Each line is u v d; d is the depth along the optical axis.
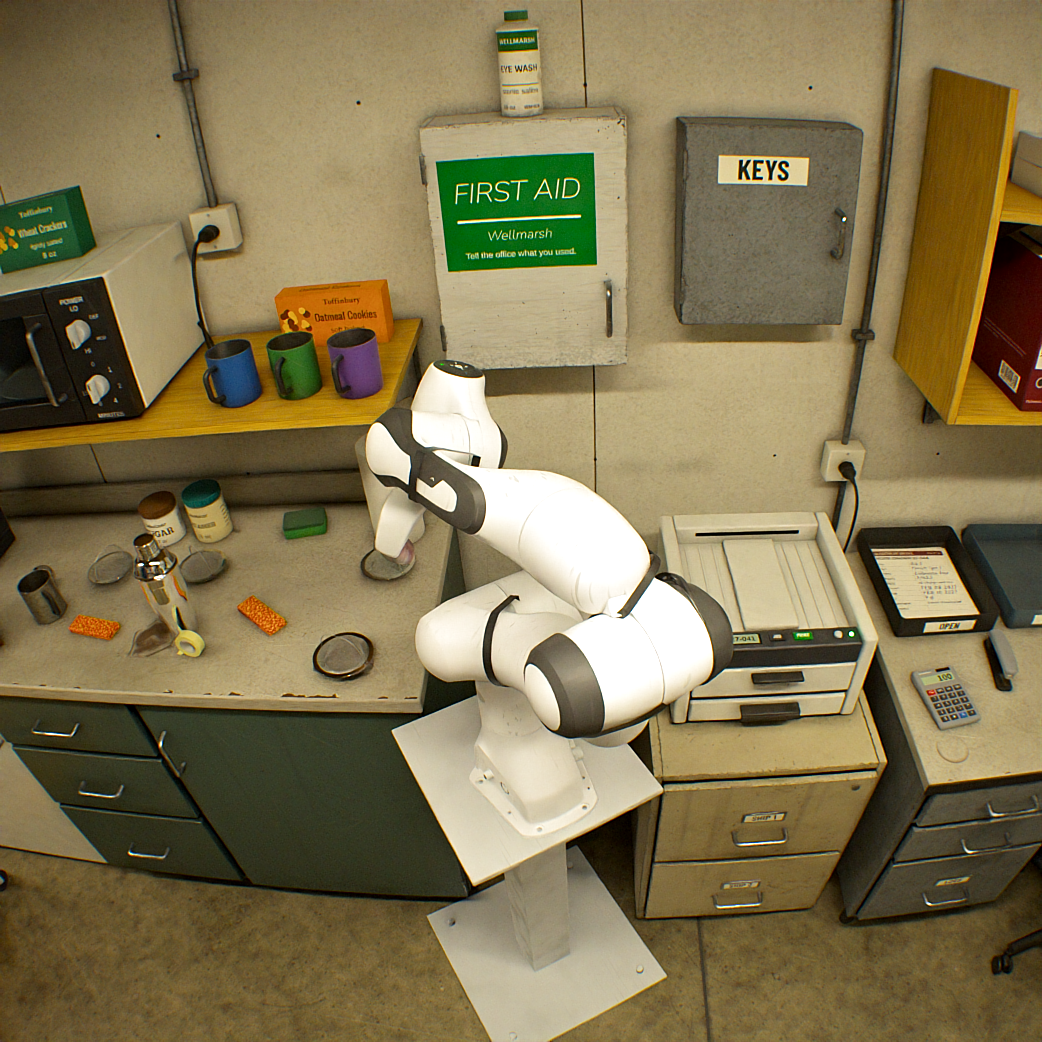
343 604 1.514
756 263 1.323
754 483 1.743
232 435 1.713
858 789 1.419
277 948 1.816
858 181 1.211
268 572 1.607
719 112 1.243
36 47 1.154
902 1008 1.557
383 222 1.401
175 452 1.747
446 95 1.248
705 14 1.134
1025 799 1.322
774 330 1.506
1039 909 1.688
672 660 0.713
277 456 1.746
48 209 1.181
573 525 0.739
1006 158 0.987
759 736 1.478
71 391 1.220
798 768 1.408
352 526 1.717
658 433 1.672
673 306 1.480
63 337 1.154
